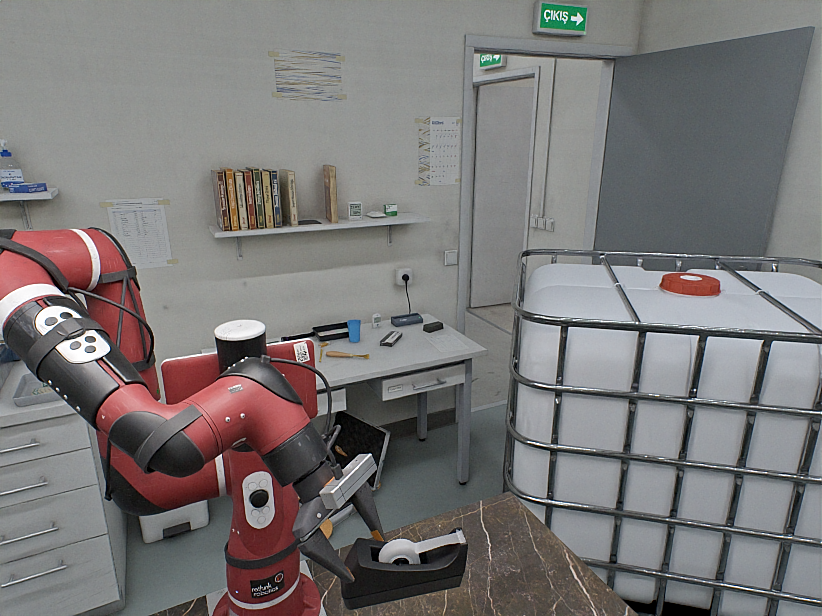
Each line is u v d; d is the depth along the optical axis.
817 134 2.447
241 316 2.610
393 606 1.132
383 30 2.537
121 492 0.950
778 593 1.746
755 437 1.642
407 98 2.676
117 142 2.201
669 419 1.681
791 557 1.732
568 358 1.694
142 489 0.950
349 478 0.716
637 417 1.701
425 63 2.668
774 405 1.579
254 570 0.995
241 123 2.379
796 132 2.518
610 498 1.804
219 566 2.276
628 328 1.595
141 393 0.678
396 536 1.322
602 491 1.802
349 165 2.639
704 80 2.727
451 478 2.831
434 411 3.290
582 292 2.004
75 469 1.810
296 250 2.639
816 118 2.443
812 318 1.723
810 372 1.562
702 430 1.670
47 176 2.134
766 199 2.550
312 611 1.093
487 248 5.423
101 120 2.159
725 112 2.658
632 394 1.649
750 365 1.606
